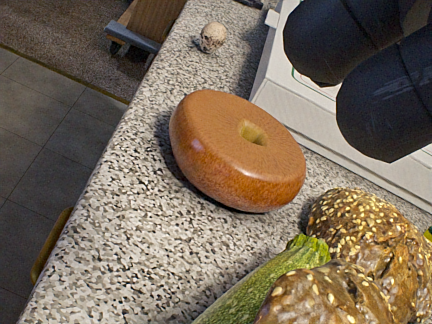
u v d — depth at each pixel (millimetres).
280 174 357
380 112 115
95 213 313
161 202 347
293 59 146
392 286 339
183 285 299
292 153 389
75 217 305
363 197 387
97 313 259
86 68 2377
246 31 683
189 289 298
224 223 358
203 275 312
